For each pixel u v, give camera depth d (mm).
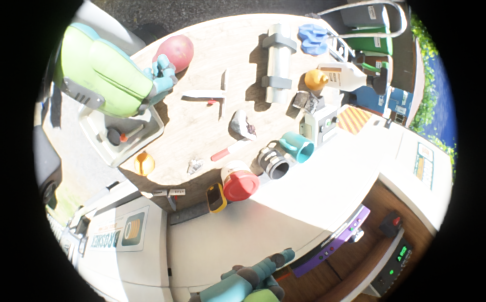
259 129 350
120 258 146
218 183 366
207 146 313
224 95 271
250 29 212
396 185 177
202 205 386
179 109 245
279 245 226
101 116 154
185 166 312
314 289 200
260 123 342
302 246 203
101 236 203
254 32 219
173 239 287
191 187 352
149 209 361
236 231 291
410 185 135
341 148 408
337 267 243
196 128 280
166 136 258
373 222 283
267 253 216
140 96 67
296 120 389
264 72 278
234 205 371
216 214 355
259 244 243
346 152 381
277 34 174
